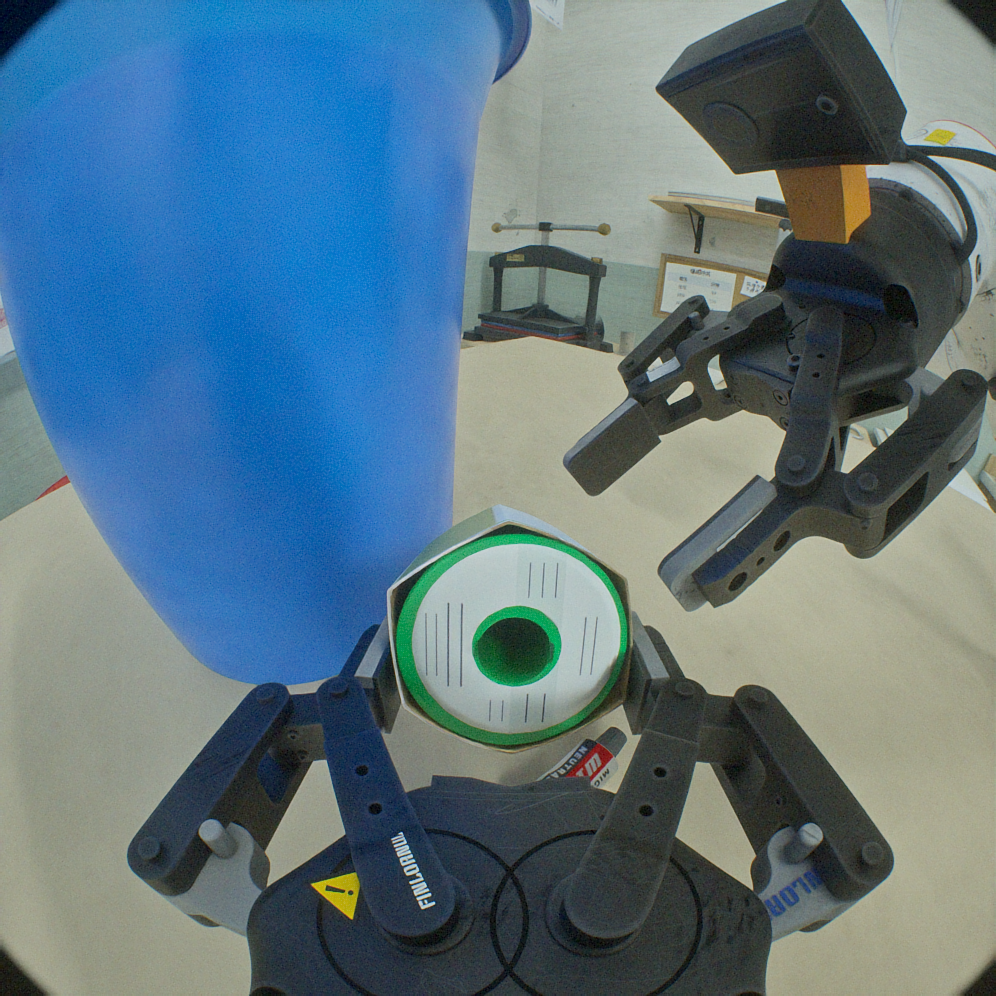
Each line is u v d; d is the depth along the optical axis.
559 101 1.250
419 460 0.181
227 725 0.069
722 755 0.078
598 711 0.110
